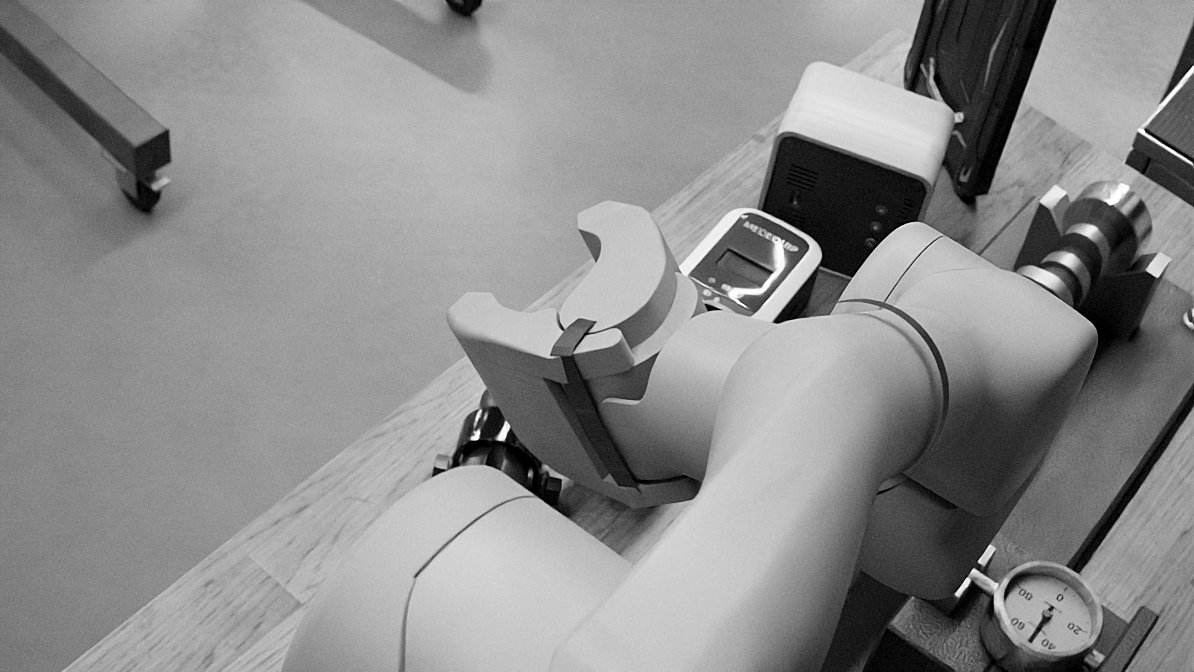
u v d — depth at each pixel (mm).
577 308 624
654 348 602
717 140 2490
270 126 2386
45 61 2197
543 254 2267
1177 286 1014
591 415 614
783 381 301
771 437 287
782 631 264
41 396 1974
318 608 263
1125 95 2740
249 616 777
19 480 1879
